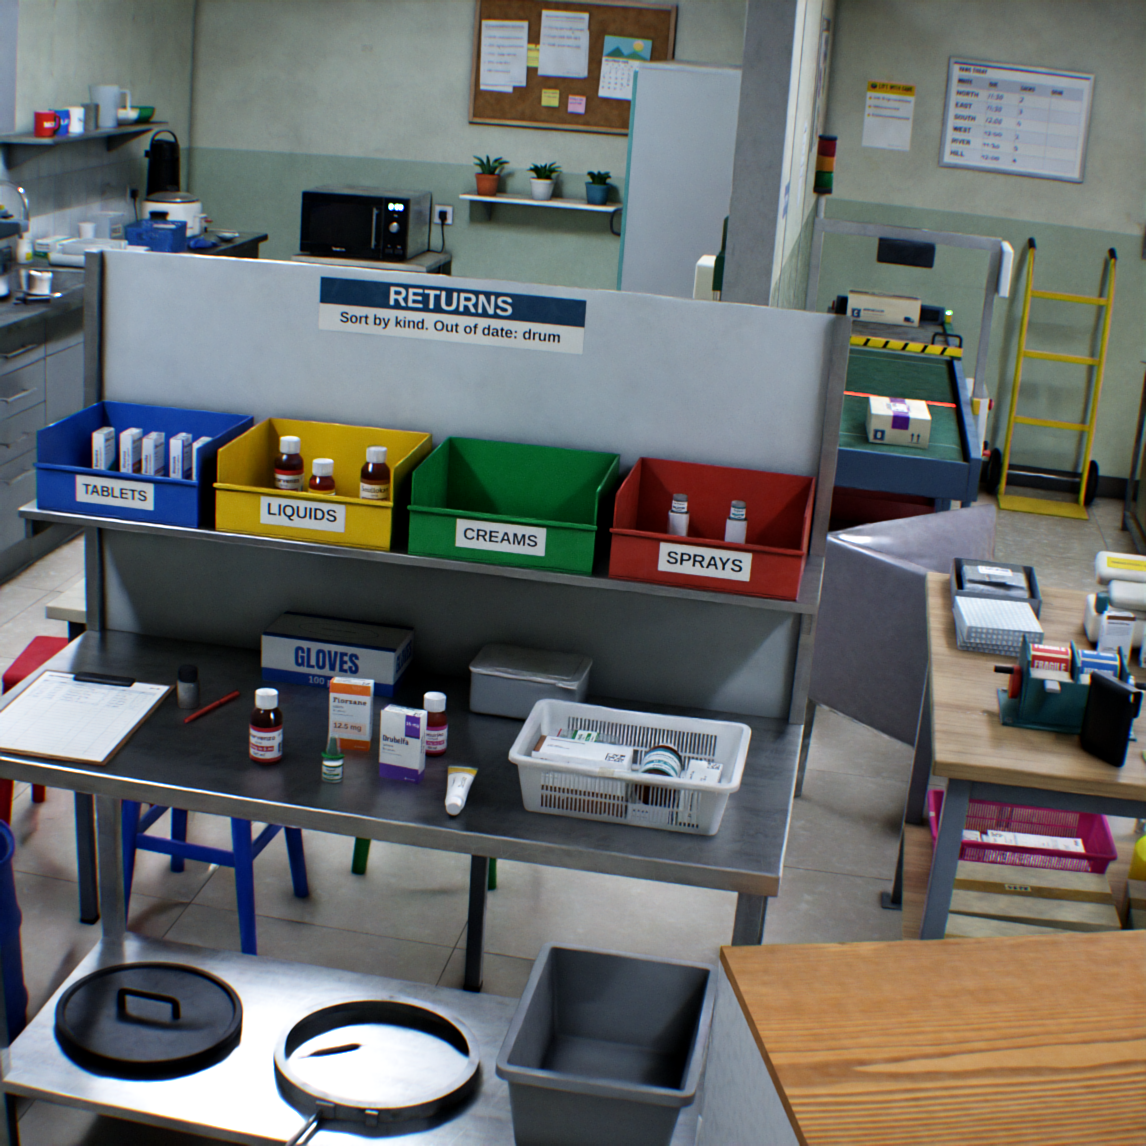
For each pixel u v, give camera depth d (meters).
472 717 2.729
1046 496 7.778
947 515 4.590
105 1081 2.699
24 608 5.471
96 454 2.730
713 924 3.892
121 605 2.950
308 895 3.879
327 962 3.613
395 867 4.040
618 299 2.644
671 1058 2.898
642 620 2.799
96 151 7.059
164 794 2.418
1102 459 7.811
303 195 7.614
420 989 3.057
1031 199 7.504
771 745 2.708
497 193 7.881
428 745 2.568
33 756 2.463
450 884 3.983
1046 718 3.010
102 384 2.830
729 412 2.670
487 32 7.651
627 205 5.785
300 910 3.812
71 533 6.187
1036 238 7.554
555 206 7.679
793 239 5.799
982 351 5.480
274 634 2.784
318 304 2.725
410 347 2.722
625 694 2.843
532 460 2.728
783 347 2.624
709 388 2.663
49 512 2.636
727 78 5.587
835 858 4.242
